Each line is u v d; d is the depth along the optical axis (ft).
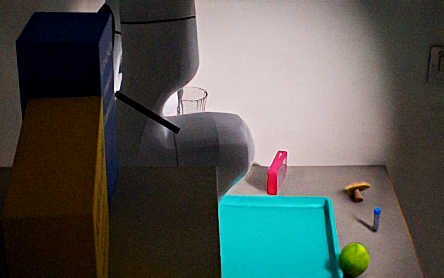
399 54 6.487
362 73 6.543
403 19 6.372
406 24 6.388
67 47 2.664
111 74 2.911
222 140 4.440
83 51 2.668
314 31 6.393
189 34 4.337
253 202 6.238
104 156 2.695
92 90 2.721
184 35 4.313
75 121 2.515
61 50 2.669
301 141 6.765
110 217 2.901
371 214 6.167
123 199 2.996
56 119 2.524
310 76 6.541
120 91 4.414
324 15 6.344
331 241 5.838
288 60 6.483
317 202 6.231
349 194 6.391
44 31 2.730
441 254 7.251
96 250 2.162
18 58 2.684
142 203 2.976
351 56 6.483
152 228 2.851
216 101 6.604
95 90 2.720
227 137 4.454
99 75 2.700
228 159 4.454
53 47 2.665
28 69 2.699
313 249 5.792
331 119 6.695
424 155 6.850
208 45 6.416
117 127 4.341
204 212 2.934
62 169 2.287
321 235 5.929
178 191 3.044
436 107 6.678
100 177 2.447
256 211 6.175
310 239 5.889
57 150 2.371
